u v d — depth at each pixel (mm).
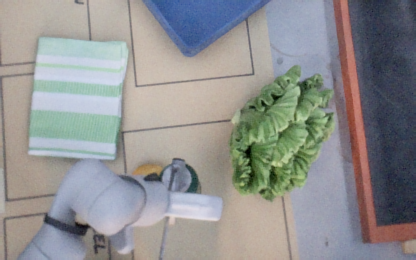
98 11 1657
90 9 1656
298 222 1590
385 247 1597
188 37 1658
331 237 1590
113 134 1566
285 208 1593
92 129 1574
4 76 1596
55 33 1633
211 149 1607
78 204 1057
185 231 1557
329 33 1708
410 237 1564
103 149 1557
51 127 1567
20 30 1626
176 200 1235
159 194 1206
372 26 1666
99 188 1054
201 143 1608
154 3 1557
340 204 1610
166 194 1235
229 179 1595
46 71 1600
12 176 1545
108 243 1533
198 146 1605
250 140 1461
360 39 1646
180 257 1542
